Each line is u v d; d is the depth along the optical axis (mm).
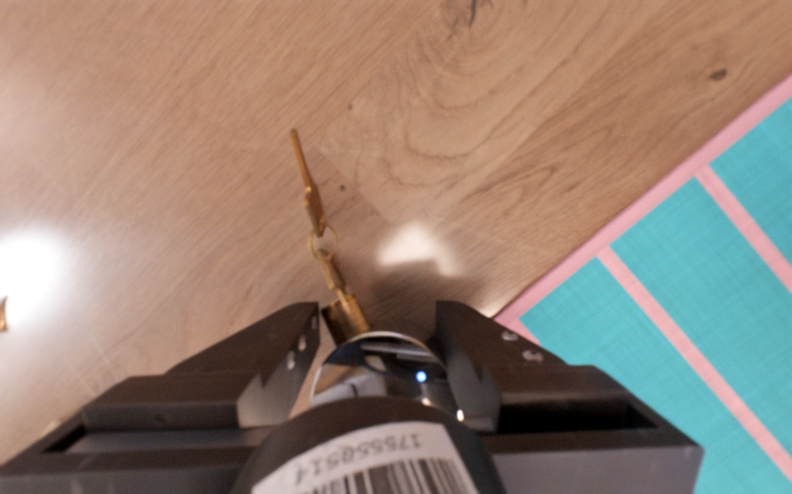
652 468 62
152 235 165
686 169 142
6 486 53
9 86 160
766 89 139
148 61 154
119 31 153
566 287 152
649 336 152
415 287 160
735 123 138
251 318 168
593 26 140
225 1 148
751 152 139
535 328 155
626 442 62
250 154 157
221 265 165
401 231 157
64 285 172
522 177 150
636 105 143
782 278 145
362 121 151
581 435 64
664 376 155
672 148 144
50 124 161
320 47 148
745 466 158
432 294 160
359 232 158
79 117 160
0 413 186
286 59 150
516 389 70
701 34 137
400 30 145
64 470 54
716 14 136
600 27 139
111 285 171
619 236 147
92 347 176
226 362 92
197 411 64
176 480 55
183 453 58
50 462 56
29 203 167
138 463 56
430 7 143
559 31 141
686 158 144
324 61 149
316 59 149
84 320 174
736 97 140
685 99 141
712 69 139
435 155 151
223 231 163
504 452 59
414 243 157
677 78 140
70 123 160
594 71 142
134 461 56
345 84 149
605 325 153
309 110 152
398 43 146
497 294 158
